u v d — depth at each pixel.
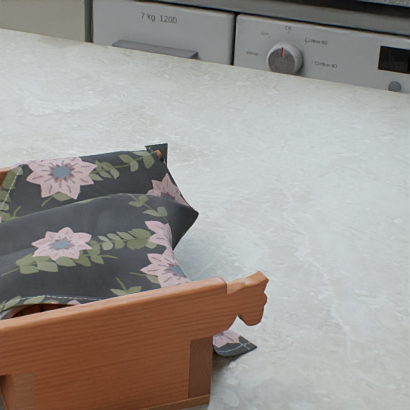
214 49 1.284
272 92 1.029
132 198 0.605
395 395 0.544
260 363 0.567
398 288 0.655
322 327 0.606
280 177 0.820
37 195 0.614
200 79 1.060
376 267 0.681
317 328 0.605
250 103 0.993
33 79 1.037
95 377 0.492
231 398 0.535
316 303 0.632
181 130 0.914
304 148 0.884
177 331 0.500
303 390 0.545
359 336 0.598
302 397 0.539
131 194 0.611
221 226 0.730
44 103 0.968
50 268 0.526
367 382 0.554
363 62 1.210
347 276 0.667
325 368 0.565
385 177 0.829
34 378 0.478
